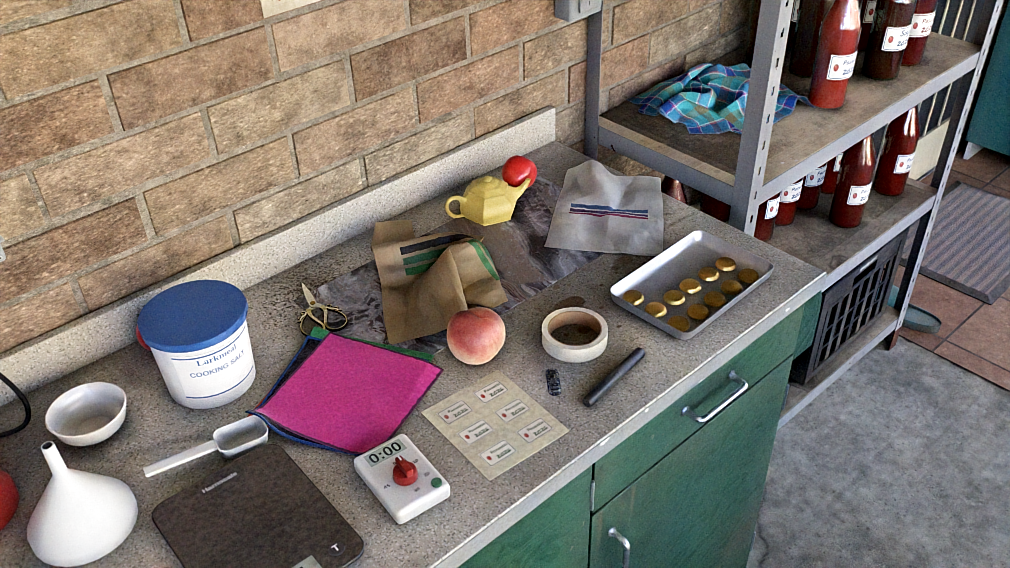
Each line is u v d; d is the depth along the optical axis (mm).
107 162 1206
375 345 1301
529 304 1378
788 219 2184
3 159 1114
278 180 1403
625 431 1188
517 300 1384
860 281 2277
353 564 1020
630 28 1814
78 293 1265
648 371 1254
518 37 1618
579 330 1326
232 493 1083
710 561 1734
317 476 1123
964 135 3436
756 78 1486
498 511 1072
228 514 1058
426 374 1254
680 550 1595
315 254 1495
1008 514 2138
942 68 1985
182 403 1221
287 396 1226
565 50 1715
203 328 1163
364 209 1524
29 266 1195
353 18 1366
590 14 1652
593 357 1275
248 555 1012
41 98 1112
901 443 2321
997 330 2653
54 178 1168
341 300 1397
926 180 3315
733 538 1766
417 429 1181
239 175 1352
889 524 2125
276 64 1316
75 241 1223
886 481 2226
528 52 1650
